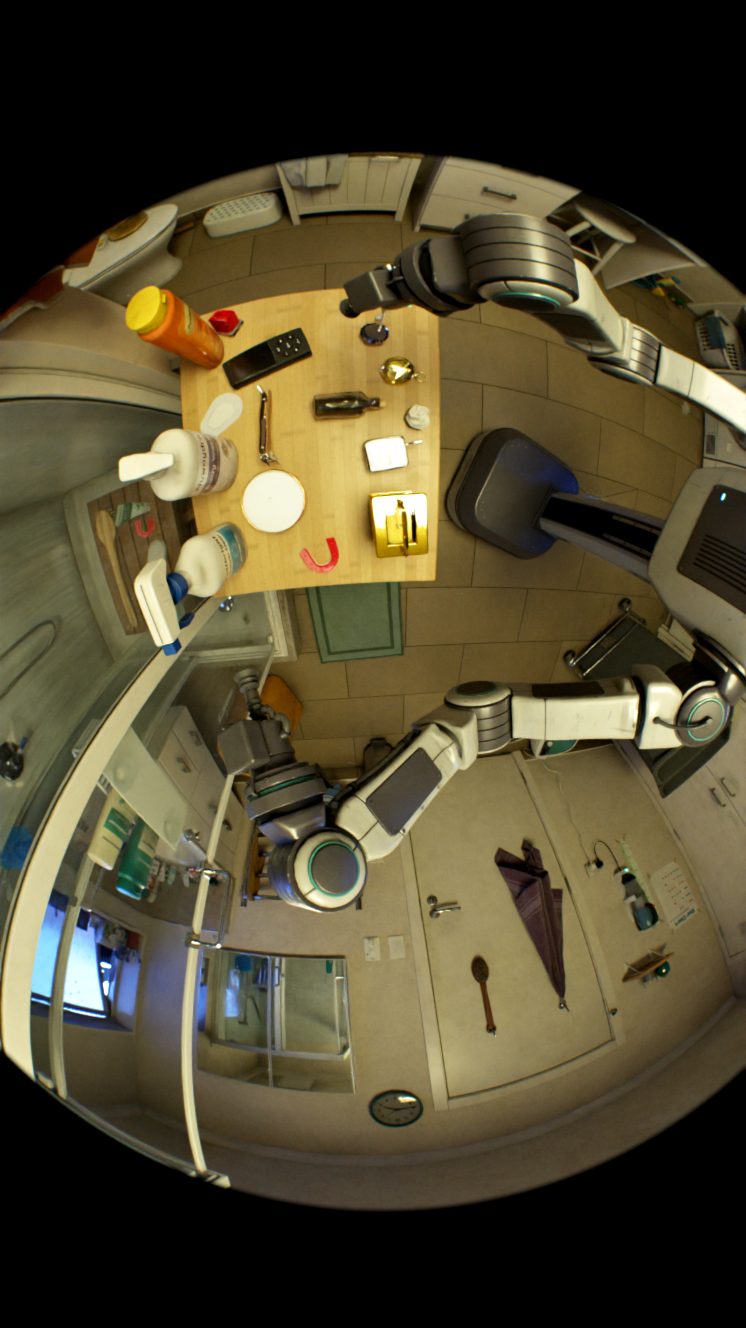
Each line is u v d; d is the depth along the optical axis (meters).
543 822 1.654
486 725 0.397
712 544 0.243
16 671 0.626
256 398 0.325
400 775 0.295
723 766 1.052
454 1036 0.763
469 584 1.369
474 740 0.378
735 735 0.985
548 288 0.058
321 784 0.241
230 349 0.262
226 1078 0.485
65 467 0.438
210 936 1.115
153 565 0.250
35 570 0.681
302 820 0.213
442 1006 0.897
